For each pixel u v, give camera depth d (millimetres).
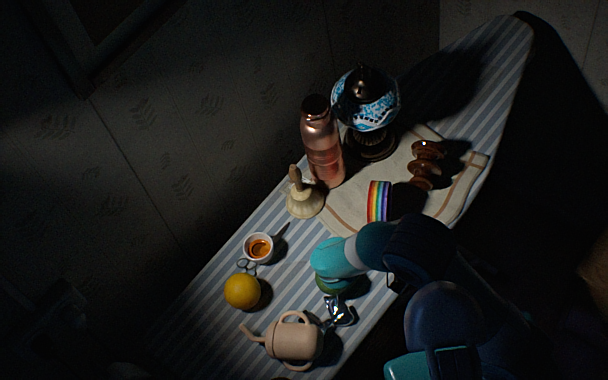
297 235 1770
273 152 1923
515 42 1920
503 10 2056
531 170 2539
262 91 1742
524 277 2554
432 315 899
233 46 1574
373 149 1805
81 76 1267
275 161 1955
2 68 1164
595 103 2087
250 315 1701
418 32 2204
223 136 1716
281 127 1890
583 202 2476
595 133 2181
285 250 1758
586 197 2444
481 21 2149
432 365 875
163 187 1641
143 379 1607
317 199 1780
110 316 1742
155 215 1672
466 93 1875
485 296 1255
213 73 1569
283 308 1698
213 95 1608
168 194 1669
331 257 1393
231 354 1668
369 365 2488
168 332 1710
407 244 1186
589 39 1925
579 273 2073
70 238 1493
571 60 2025
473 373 866
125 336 1836
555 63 2075
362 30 1949
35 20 1139
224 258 1770
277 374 1636
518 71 1883
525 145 2455
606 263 2075
